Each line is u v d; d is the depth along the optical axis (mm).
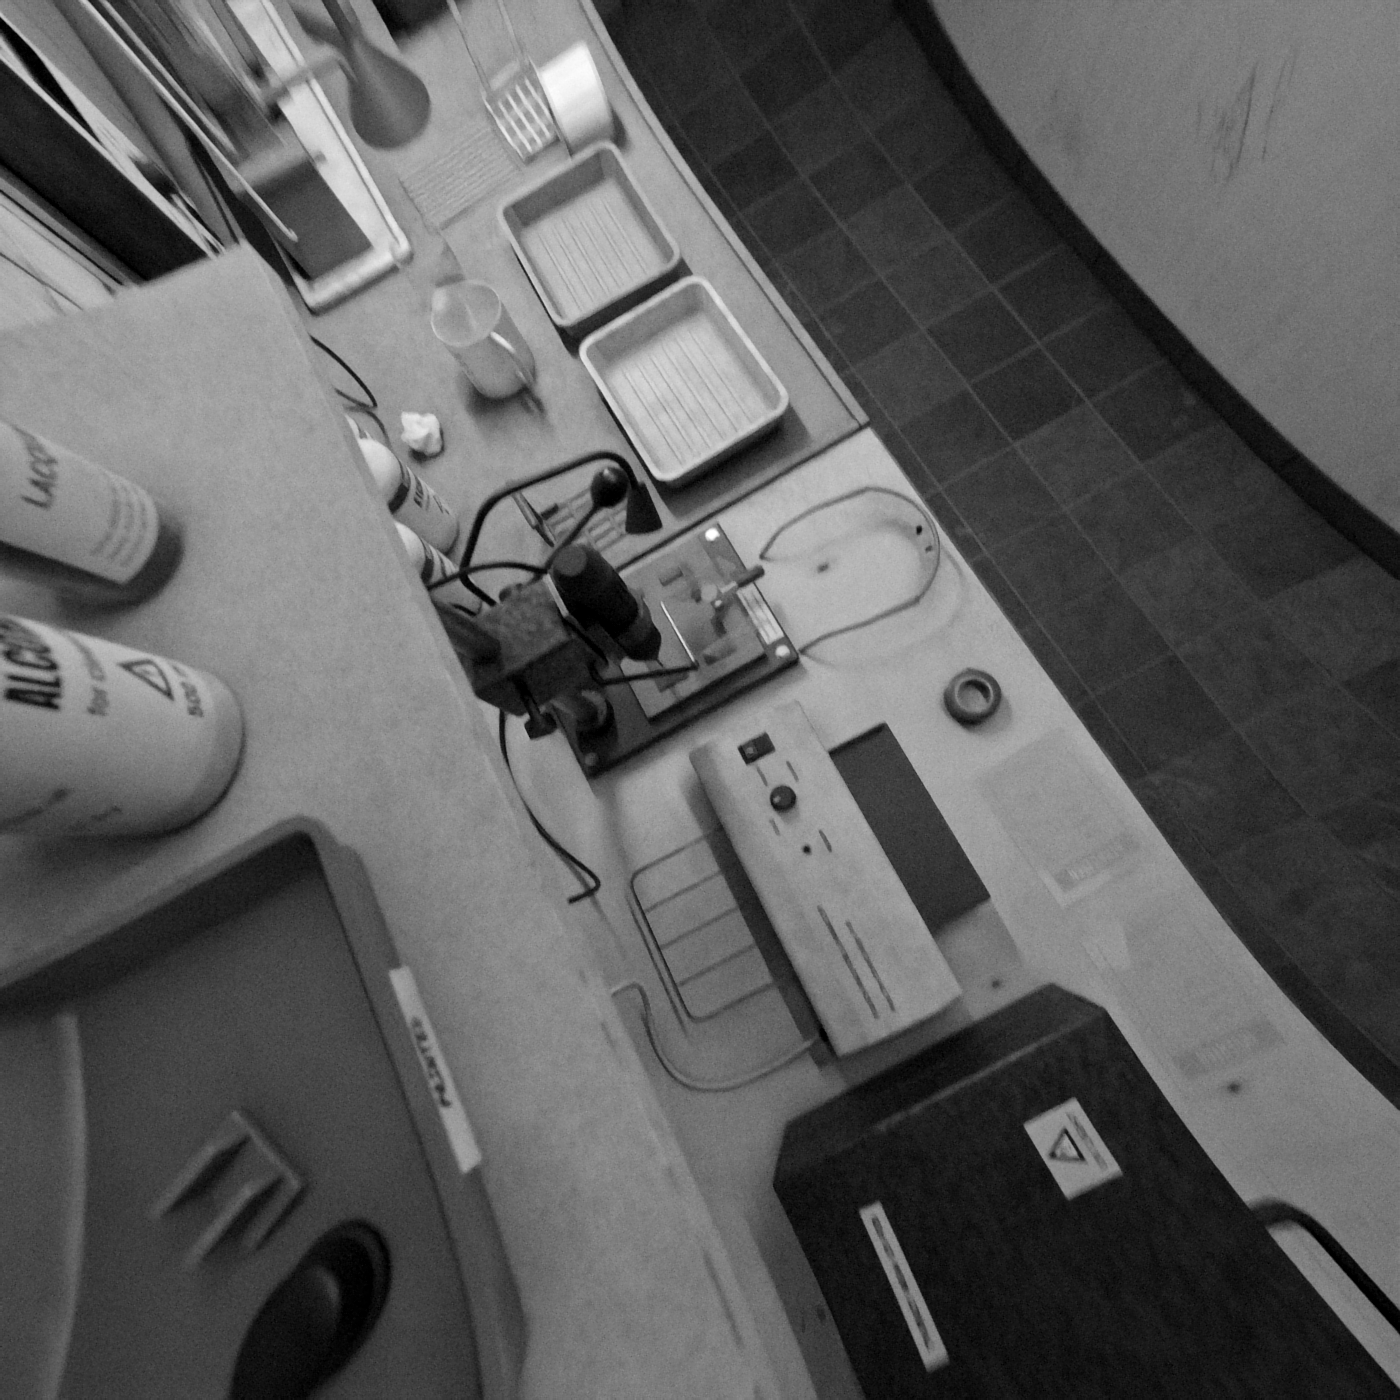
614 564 898
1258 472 1686
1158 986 709
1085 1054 571
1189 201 1582
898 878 702
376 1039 265
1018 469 1783
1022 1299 547
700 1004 776
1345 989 1453
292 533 324
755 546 881
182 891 261
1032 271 1893
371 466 797
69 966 269
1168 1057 696
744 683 822
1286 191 1449
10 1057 275
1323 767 1535
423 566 797
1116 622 1665
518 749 875
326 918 279
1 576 341
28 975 263
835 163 2068
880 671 821
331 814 290
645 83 2240
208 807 296
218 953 283
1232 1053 689
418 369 1025
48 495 283
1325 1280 659
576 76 978
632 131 1051
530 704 614
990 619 814
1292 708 1568
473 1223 222
